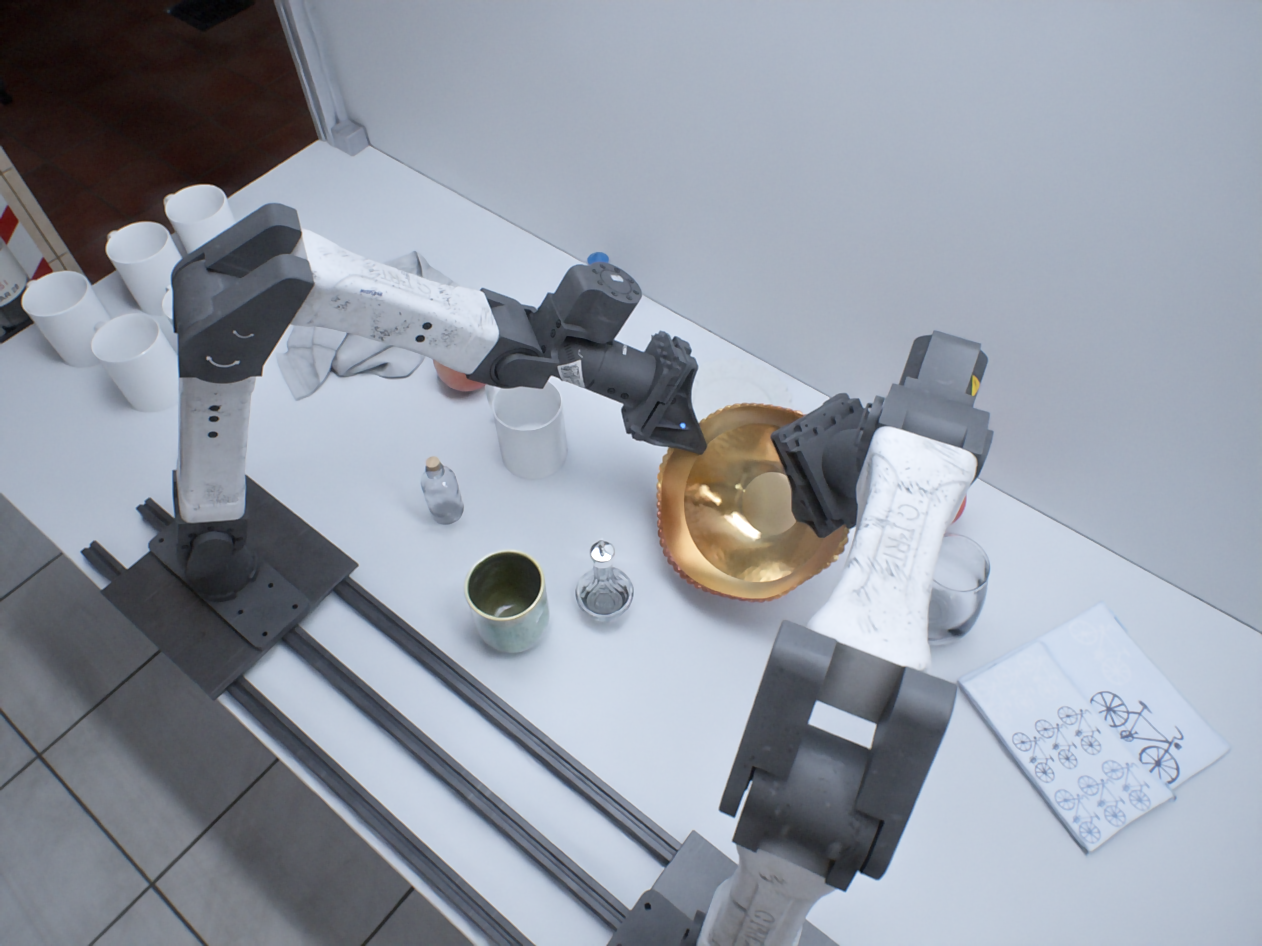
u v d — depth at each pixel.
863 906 0.841
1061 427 0.976
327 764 0.903
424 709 0.954
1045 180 0.807
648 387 0.927
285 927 1.506
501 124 1.242
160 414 1.183
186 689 1.742
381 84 1.361
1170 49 0.679
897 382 1.087
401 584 1.037
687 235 1.152
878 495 0.557
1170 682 0.948
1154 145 0.730
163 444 1.155
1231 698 0.947
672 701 0.954
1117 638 0.973
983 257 0.899
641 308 1.277
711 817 0.888
